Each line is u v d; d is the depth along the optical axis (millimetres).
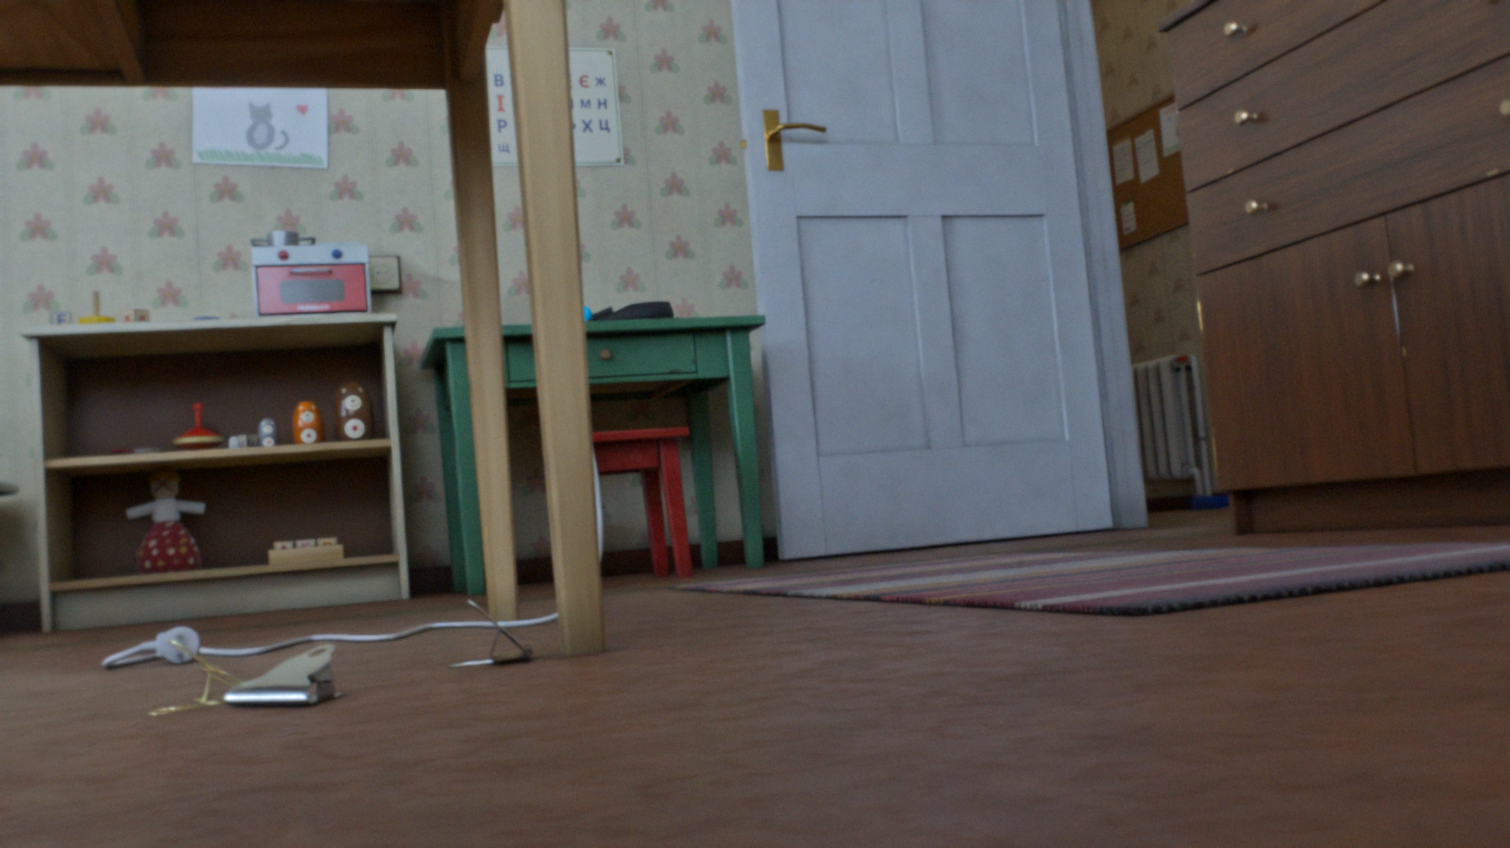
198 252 3114
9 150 3018
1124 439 3586
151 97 3116
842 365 3315
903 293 3387
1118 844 354
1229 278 2399
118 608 2736
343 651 1378
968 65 3511
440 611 2135
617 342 2901
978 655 837
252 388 3098
